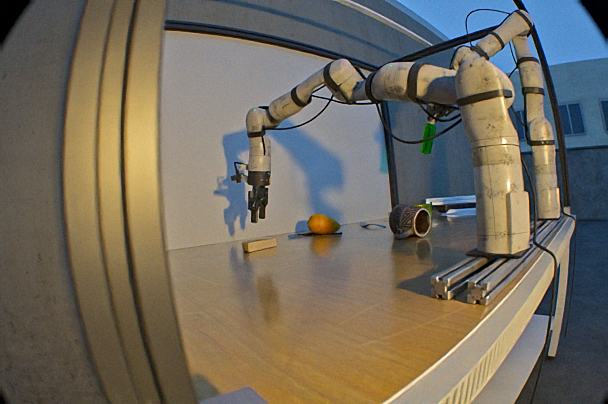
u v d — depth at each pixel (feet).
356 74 2.471
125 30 0.330
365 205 6.236
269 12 5.130
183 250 3.848
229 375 0.791
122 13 0.322
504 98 1.307
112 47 0.322
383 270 1.920
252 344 1.004
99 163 0.327
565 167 3.588
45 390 2.700
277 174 5.027
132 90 0.323
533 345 3.301
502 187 1.379
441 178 8.870
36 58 2.660
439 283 1.244
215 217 4.401
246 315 1.309
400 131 7.545
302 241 3.830
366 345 0.925
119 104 0.338
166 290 0.353
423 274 1.696
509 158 1.354
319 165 5.543
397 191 6.674
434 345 0.844
